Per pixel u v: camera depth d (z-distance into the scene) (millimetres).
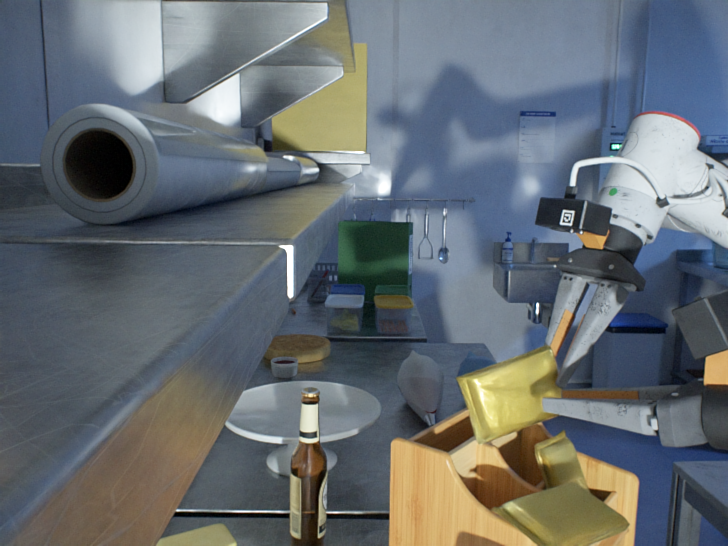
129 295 188
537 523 637
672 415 550
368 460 1170
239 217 498
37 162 663
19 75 627
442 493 708
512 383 720
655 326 3661
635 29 3711
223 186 619
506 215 3883
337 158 1955
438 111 3790
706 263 3850
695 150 759
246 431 1033
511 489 753
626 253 733
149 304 176
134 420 107
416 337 2042
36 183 622
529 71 3751
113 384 111
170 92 1071
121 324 153
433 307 3975
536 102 3778
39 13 664
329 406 1155
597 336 728
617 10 3695
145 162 414
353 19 3711
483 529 680
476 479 781
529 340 4004
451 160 3834
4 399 103
